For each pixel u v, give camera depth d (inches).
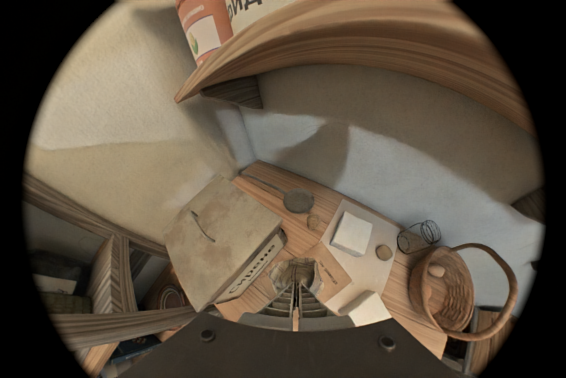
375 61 2.80
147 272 11.76
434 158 5.41
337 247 11.83
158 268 13.69
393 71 3.66
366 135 8.82
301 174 19.60
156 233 12.50
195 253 7.19
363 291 9.03
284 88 9.64
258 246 7.32
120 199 7.06
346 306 8.29
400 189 9.78
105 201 5.50
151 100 6.01
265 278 11.33
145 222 10.63
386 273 9.44
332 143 11.95
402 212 11.24
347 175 13.85
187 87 5.02
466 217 4.75
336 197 16.32
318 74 6.90
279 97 10.87
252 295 10.43
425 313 4.26
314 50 2.62
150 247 10.57
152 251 10.93
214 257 6.97
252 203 9.21
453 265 5.64
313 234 13.79
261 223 8.13
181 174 13.40
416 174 7.50
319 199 16.49
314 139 13.02
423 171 6.79
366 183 12.68
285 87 9.49
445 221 6.97
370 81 5.18
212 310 10.57
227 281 6.17
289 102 10.82
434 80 2.03
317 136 12.45
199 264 6.70
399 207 11.19
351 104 7.55
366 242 10.30
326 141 12.24
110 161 5.09
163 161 10.50
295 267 9.55
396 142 7.25
